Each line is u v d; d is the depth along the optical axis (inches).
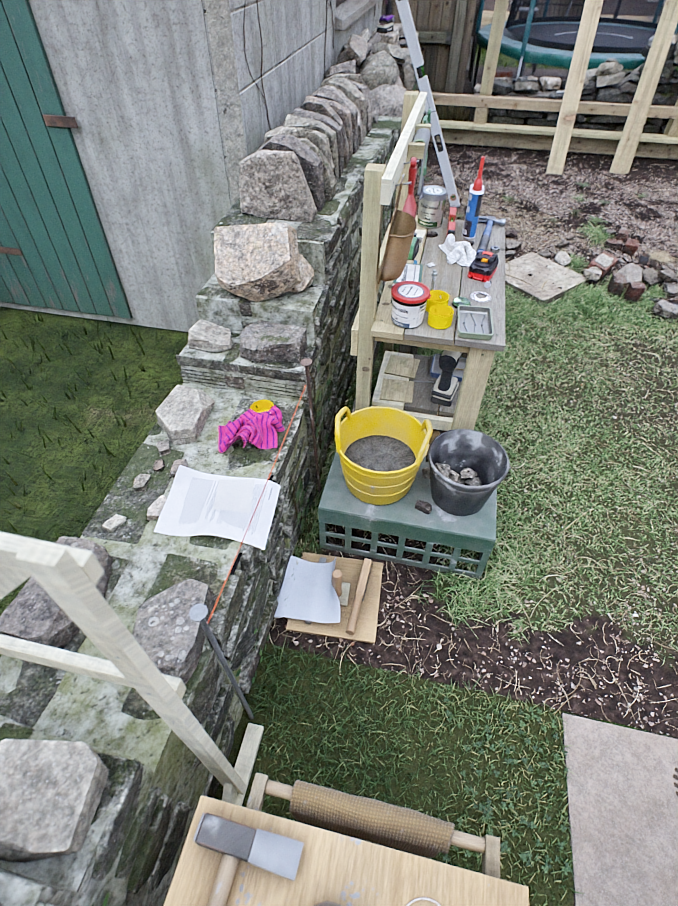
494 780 52.89
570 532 73.34
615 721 56.69
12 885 27.00
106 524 52.00
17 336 106.96
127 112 79.20
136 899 37.88
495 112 189.18
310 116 77.20
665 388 95.48
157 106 77.63
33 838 29.67
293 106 97.24
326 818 35.79
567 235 139.72
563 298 116.52
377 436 68.17
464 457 66.67
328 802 35.77
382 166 50.92
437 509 64.76
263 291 64.32
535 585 67.87
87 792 31.16
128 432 87.18
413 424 64.71
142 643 41.24
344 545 72.24
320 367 72.79
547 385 96.12
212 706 46.73
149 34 71.22
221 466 58.49
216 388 68.06
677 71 170.71
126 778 33.87
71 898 29.50
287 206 69.04
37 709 40.66
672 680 59.71
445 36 191.03
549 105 176.02
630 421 89.51
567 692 58.75
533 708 57.61
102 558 48.17
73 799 30.83
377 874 31.95
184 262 95.97
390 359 81.54
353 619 61.93
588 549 71.80
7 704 41.07
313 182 69.51
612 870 47.95
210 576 48.82
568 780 52.86
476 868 48.06
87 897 31.21
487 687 59.14
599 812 51.00
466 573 68.18
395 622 64.47
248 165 66.66
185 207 88.17
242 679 56.33
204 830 32.18
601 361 101.23
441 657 61.41
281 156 65.00
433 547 71.98
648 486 79.56
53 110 80.60
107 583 48.00
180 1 67.78
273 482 57.29
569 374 98.36
